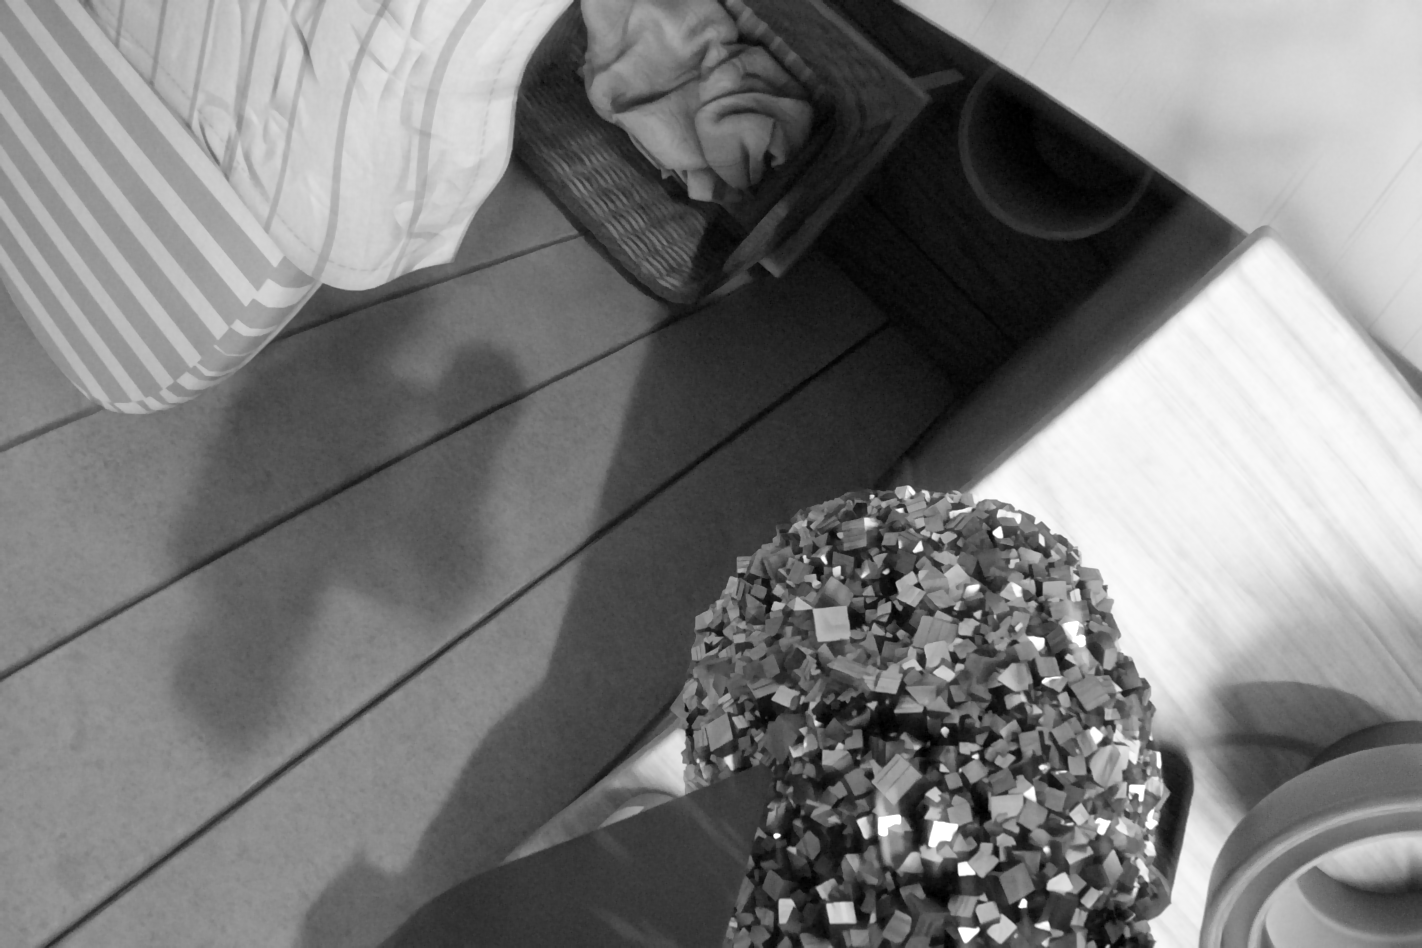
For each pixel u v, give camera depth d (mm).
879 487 1008
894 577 128
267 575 571
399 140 335
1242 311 263
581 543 736
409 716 572
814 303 1159
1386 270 323
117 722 467
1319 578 278
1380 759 238
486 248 877
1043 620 114
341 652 570
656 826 81
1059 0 343
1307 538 276
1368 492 262
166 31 371
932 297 1217
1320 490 269
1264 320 260
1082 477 303
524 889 62
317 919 469
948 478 588
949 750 102
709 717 123
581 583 711
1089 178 1073
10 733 429
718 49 857
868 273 1244
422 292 797
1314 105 315
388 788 537
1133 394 286
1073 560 134
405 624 608
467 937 54
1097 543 309
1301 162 324
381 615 601
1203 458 283
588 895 66
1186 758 320
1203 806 323
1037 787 97
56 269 478
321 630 571
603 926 65
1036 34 352
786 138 853
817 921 100
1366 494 263
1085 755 99
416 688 586
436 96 323
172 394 464
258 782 497
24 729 434
